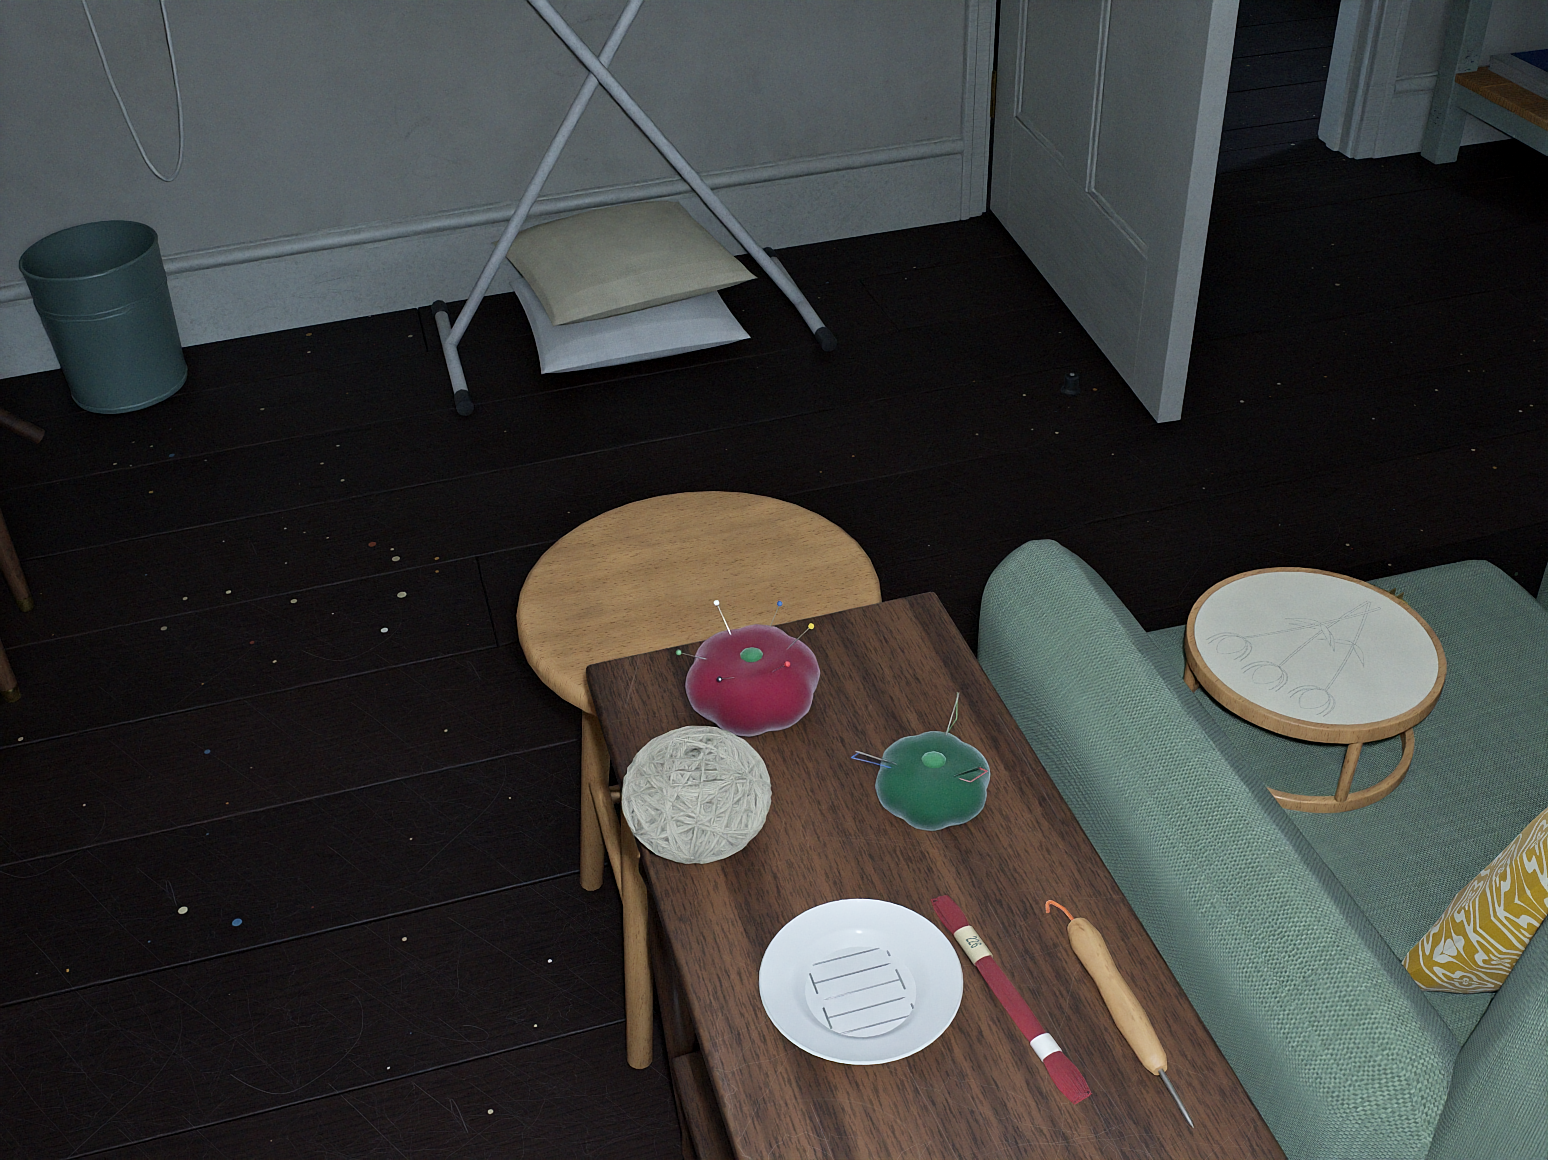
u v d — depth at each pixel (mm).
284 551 2206
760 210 2894
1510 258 2840
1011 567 1167
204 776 1838
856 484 2296
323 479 2354
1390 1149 800
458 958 1607
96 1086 1488
